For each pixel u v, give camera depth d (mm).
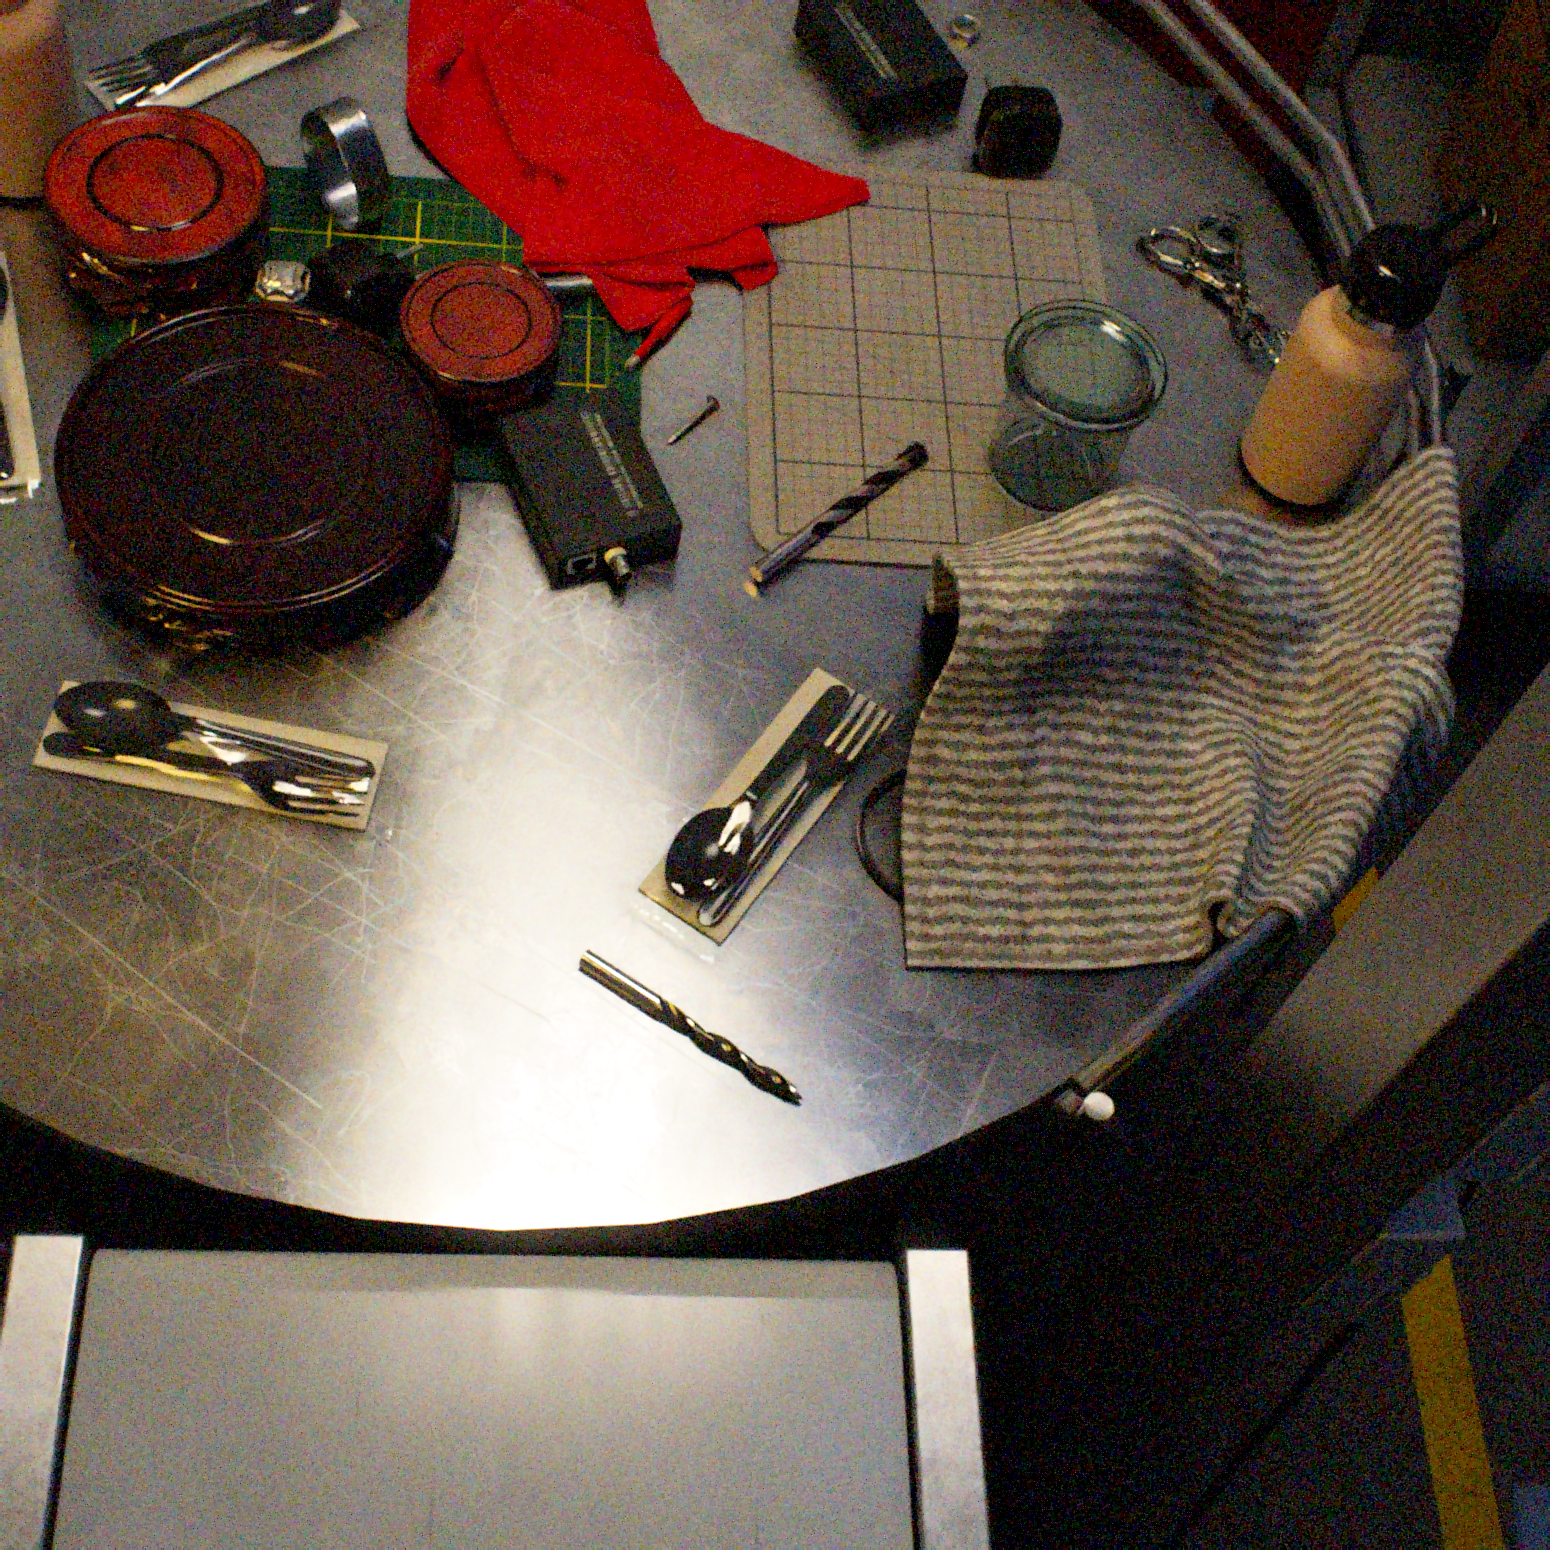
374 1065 1021
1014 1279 1827
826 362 1276
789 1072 1047
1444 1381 1831
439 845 1085
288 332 1180
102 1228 1748
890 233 1336
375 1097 1014
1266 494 1273
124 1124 991
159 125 1233
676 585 1184
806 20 1400
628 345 1262
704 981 1066
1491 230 1145
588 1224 996
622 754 1125
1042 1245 1846
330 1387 893
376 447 1151
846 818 1124
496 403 1188
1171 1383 1229
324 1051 1022
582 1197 1002
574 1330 918
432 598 1159
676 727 1138
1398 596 1192
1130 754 1144
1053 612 1064
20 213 1256
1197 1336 1153
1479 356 2184
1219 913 1124
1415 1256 1041
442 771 1106
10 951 1026
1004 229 1351
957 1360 929
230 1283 910
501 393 1182
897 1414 918
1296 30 1970
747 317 1286
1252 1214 1014
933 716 1081
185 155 1224
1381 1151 930
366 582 1108
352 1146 1000
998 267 1333
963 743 1091
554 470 1178
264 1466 874
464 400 1193
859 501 1219
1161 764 1156
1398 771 1158
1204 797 1148
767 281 1300
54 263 1240
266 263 1196
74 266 1212
